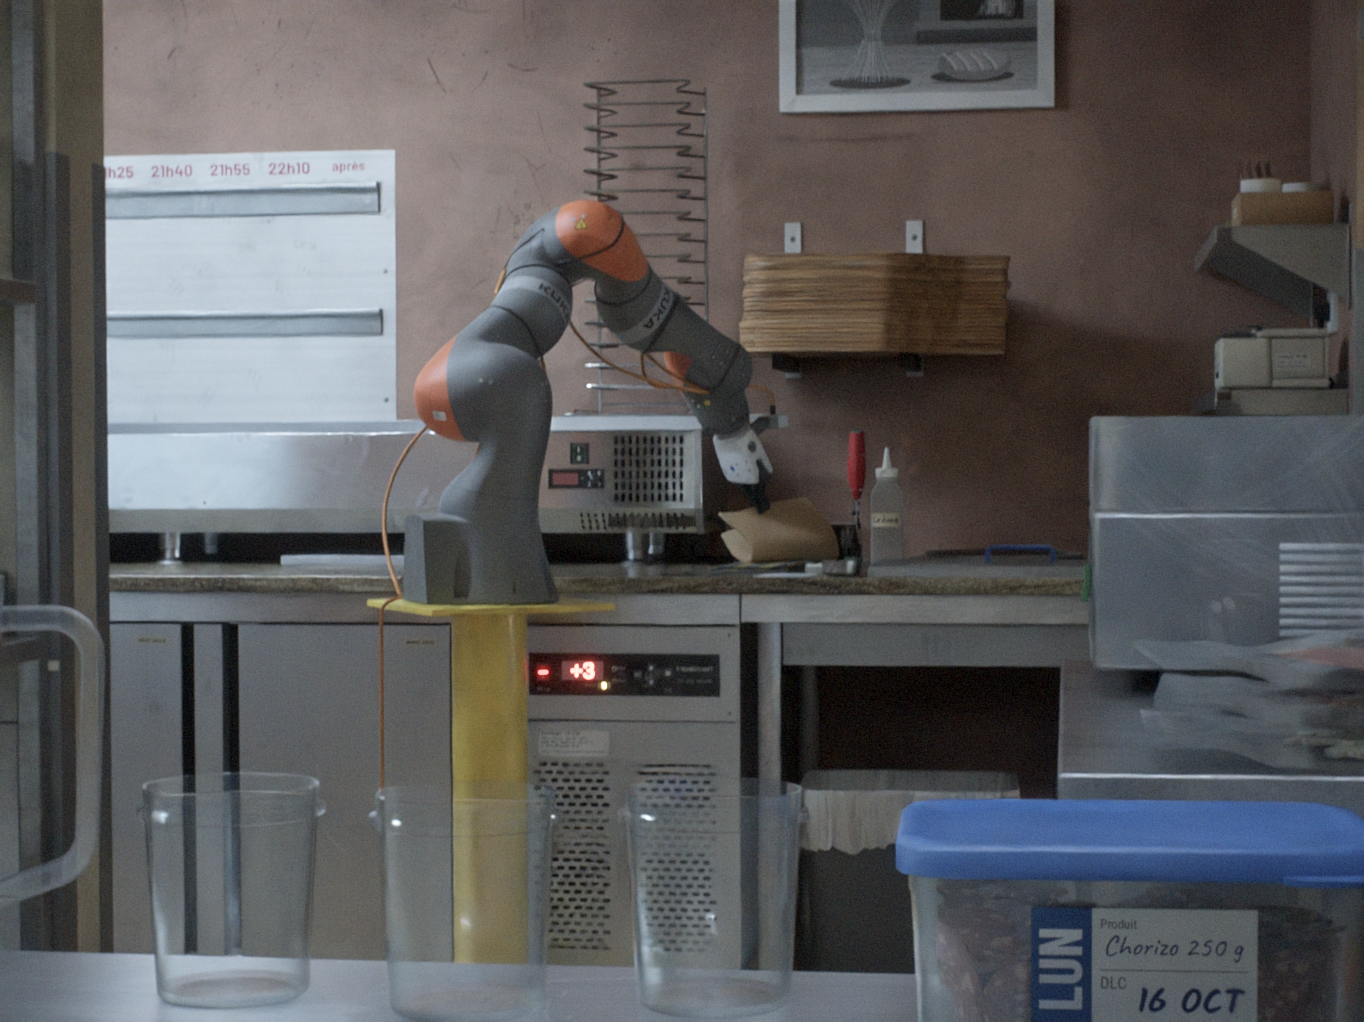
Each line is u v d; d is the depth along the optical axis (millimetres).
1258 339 4591
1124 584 2175
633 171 5483
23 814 2918
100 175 3064
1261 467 2156
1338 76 4734
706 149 5380
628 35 5477
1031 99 5335
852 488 5264
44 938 2922
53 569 2939
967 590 4580
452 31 5533
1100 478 2187
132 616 4838
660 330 4802
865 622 4637
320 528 5228
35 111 2899
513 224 5524
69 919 2967
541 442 4408
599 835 4714
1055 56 5347
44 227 2931
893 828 4644
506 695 4411
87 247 3027
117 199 5640
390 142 5559
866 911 4673
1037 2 5329
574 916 5056
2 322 2946
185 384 5638
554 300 4550
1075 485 5363
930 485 5407
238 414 5622
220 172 5615
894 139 5400
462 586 4374
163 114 5632
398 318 5566
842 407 5430
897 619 4628
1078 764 1700
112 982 1013
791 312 5061
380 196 5563
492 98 5524
